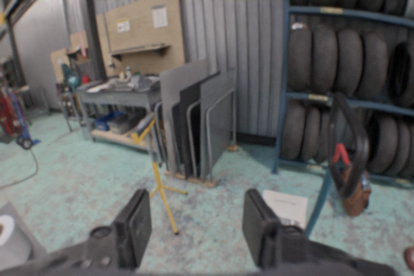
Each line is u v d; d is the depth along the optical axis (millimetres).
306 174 1974
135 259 81
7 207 589
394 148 1275
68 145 3002
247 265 1203
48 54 3856
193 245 1388
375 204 1444
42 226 1500
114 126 2660
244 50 2096
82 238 1427
